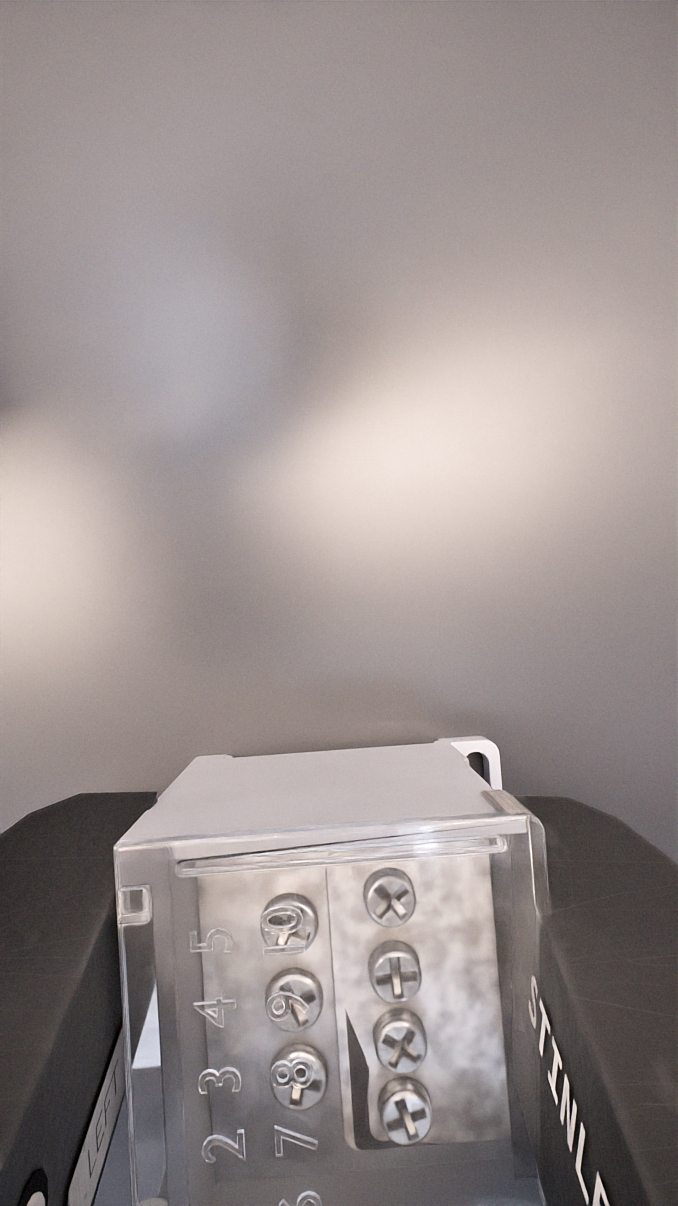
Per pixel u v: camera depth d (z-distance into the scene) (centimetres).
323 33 14.3
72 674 13.7
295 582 13.9
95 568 13.8
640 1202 5.4
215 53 14.2
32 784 13.6
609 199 14.3
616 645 13.9
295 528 13.9
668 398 14.1
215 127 14.2
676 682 13.9
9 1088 6.0
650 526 14.0
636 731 13.9
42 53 14.2
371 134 14.2
